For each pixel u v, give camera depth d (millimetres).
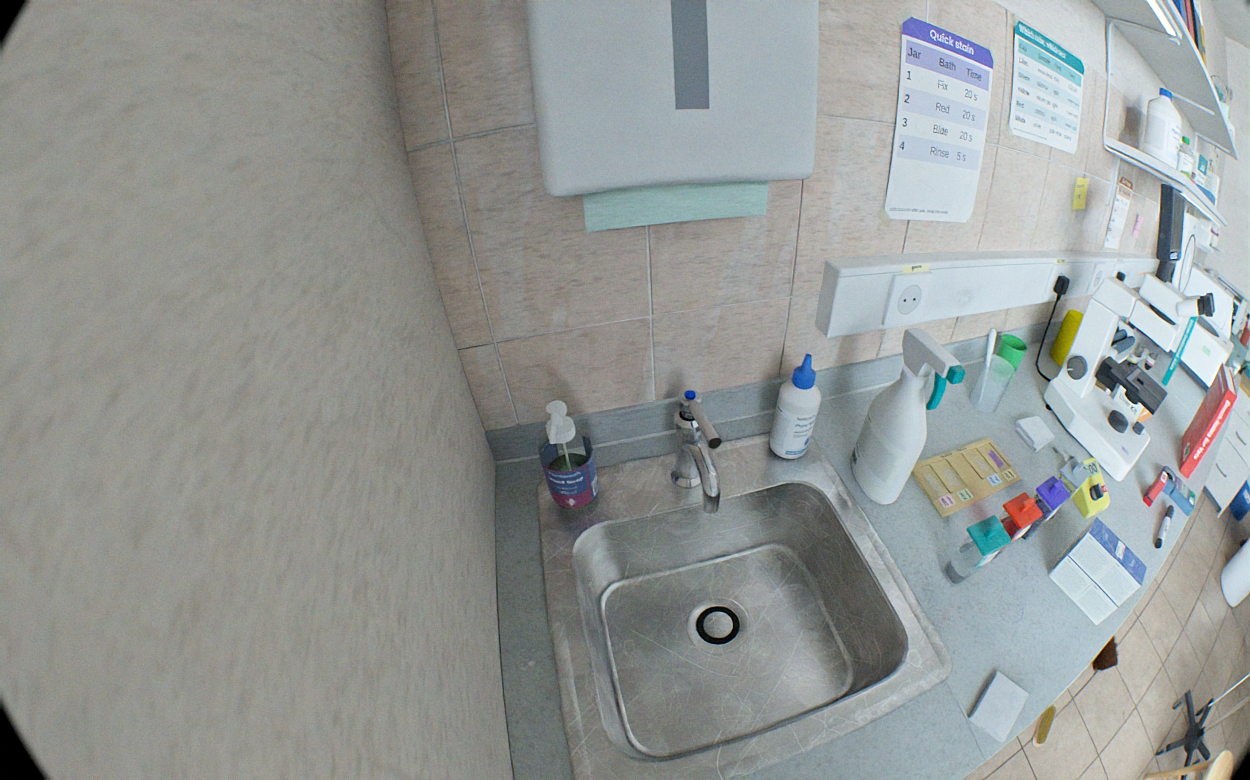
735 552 654
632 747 414
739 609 577
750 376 669
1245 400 695
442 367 459
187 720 52
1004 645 340
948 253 605
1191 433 431
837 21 381
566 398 618
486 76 364
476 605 391
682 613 582
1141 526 383
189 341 105
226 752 60
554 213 467
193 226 105
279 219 170
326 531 181
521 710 361
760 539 652
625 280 534
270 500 142
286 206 176
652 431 678
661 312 570
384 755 147
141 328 79
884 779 263
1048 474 524
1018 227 612
